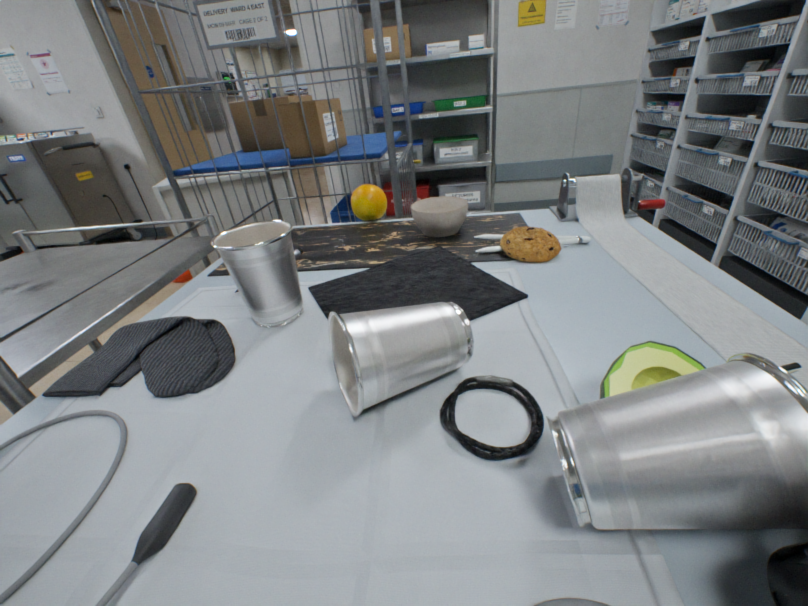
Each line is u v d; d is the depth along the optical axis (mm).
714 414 163
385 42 2501
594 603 168
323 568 195
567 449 184
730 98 2207
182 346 381
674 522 165
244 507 230
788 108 1655
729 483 153
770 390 160
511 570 186
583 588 177
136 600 191
